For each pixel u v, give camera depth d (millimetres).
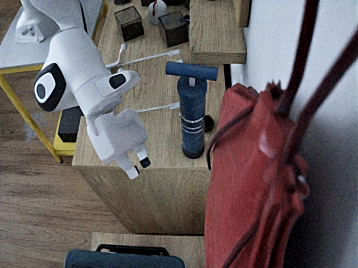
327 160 238
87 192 1682
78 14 642
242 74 714
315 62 260
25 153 1821
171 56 992
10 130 1915
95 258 828
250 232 178
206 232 464
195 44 656
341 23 198
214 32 674
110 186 939
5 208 1635
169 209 1124
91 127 496
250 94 261
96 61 573
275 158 159
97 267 783
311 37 121
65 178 1728
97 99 554
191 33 675
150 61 986
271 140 164
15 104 1251
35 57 1044
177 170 818
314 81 266
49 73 565
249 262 187
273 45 413
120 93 597
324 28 232
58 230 1572
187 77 607
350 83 193
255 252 182
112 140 504
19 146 1848
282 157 157
